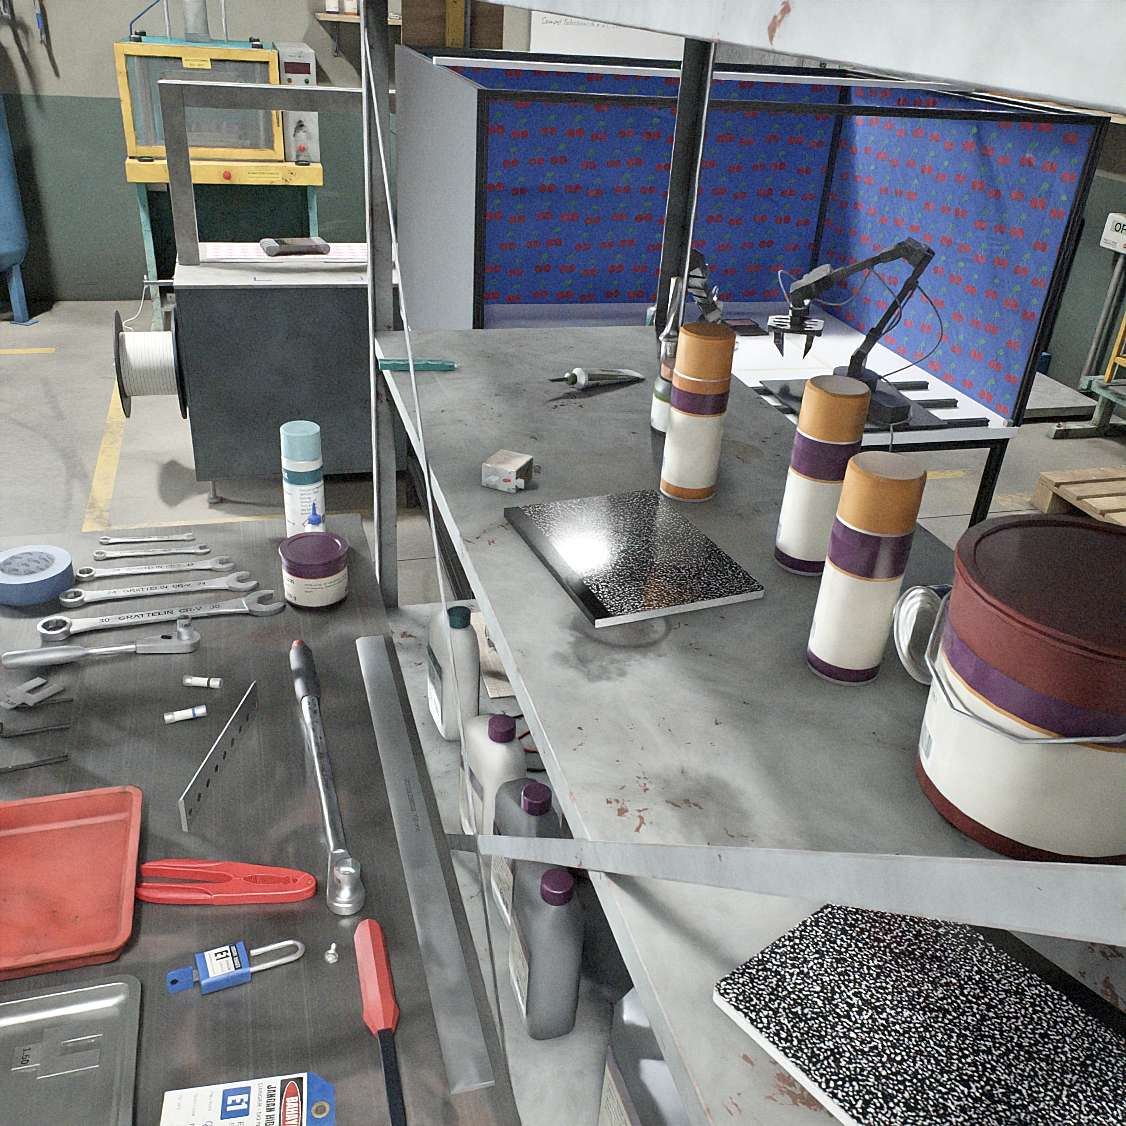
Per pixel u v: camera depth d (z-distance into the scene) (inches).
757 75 110.12
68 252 226.21
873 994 25.06
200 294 135.37
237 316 137.97
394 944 42.67
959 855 29.93
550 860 33.75
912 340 131.58
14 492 149.36
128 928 40.83
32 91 210.47
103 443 166.05
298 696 55.35
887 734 34.66
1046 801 28.49
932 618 36.51
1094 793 27.93
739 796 31.51
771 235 149.23
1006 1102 22.82
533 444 54.28
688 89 67.62
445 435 54.56
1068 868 11.35
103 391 185.44
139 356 144.34
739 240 148.30
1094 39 10.18
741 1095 22.98
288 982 40.77
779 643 39.11
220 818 48.26
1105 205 207.70
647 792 31.40
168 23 199.10
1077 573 29.14
